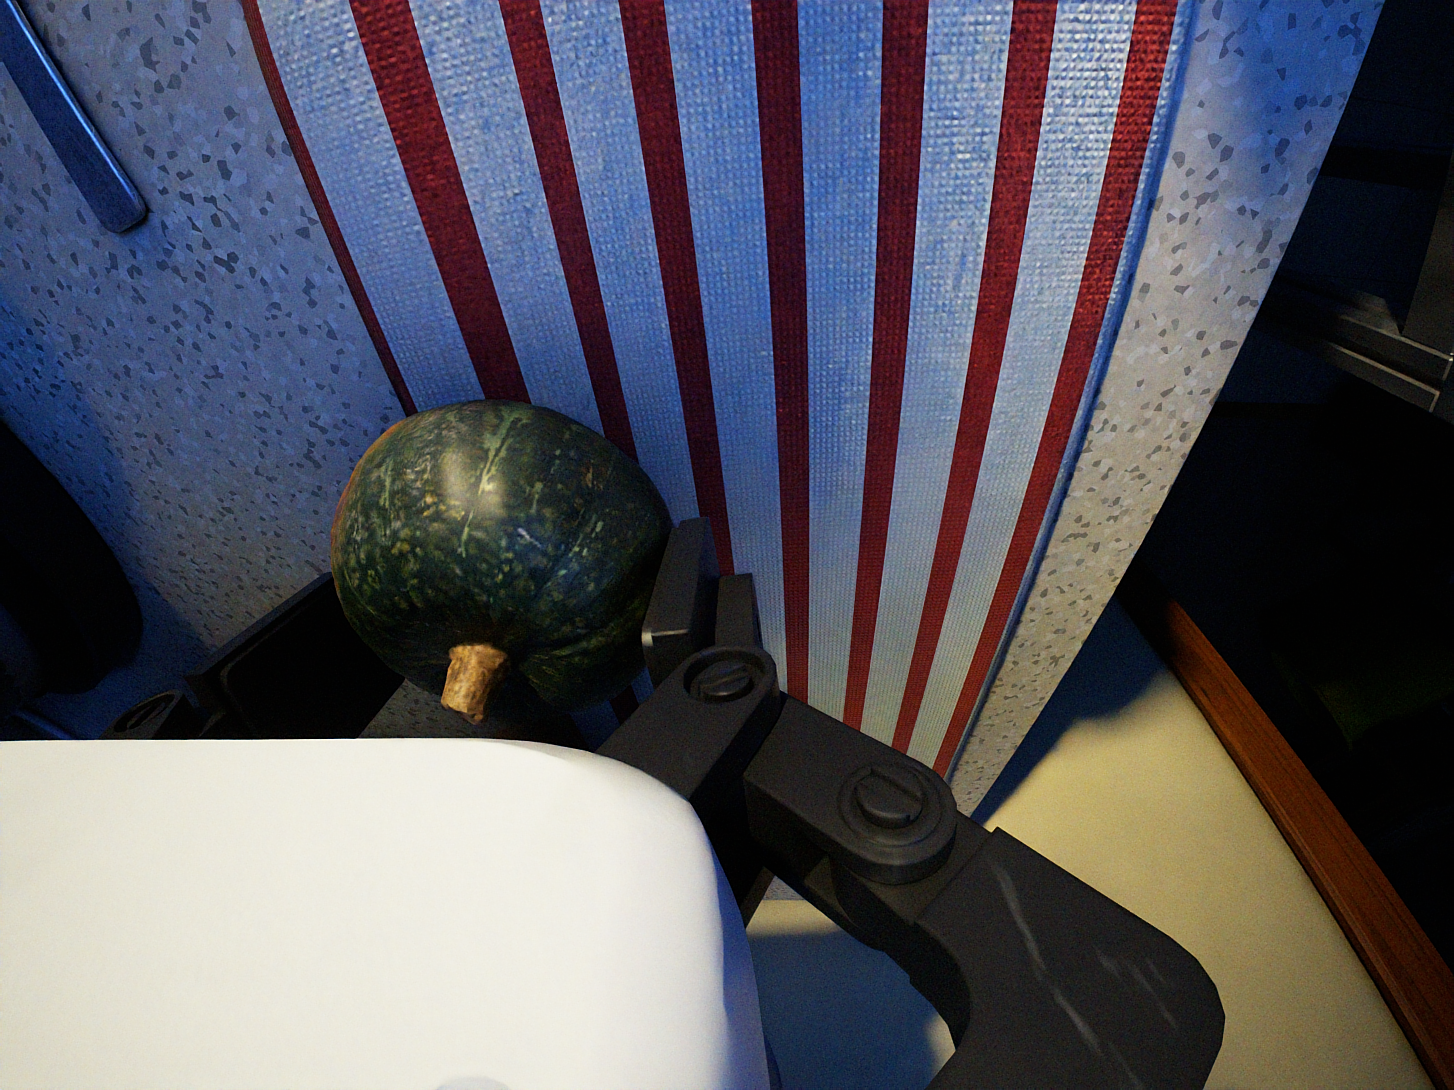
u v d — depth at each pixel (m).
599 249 0.092
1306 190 0.078
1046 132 0.075
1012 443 0.112
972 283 0.092
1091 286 0.090
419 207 0.087
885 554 0.135
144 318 0.101
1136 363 0.102
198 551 0.149
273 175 0.084
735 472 0.121
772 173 0.083
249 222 0.089
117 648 0.166
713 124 0.079
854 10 0.068
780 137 0.080
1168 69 0.068
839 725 0.055
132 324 0.102
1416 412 0.847
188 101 0.075
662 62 0.073
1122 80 0.069
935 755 0.200
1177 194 0.082
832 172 0.083
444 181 0.084
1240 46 0.067
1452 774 1.420
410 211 0.087
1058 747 0.420
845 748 0.052
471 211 0.087
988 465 0.116
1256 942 0.287
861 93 0.075
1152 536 1.261
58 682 0.176
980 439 0.112
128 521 0.142
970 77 0.072
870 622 0.152
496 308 0.099
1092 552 0.136
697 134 0.080
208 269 0.095
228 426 0.119
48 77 0.067
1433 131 0.659
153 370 0.109
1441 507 0.779
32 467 0.124
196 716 0.073
